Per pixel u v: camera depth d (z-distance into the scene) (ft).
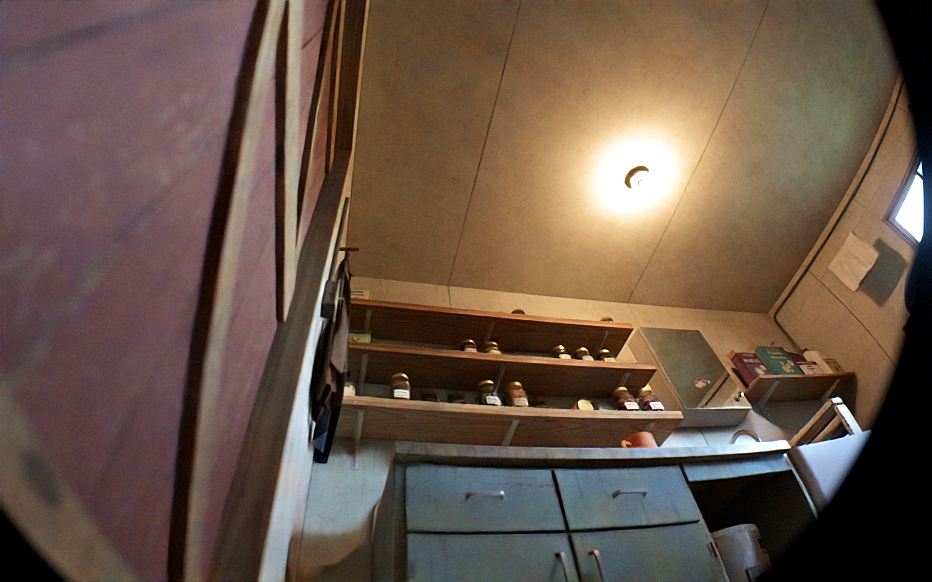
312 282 3.896
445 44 6.567
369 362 6.451
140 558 1.175
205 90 1.433
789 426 6.918
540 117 7.198
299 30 2.543
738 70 6.812
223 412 2.076
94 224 0.898
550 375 6.726
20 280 0.681
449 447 3.884
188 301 1.504
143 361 1.189
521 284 9.051
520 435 5.983
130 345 1.106
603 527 3.452
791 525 3.800
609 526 3.463
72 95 0.769
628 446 5.290
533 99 7.039
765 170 7.800
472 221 8.219
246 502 2.266
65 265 0.808
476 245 8.508
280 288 3.164
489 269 8.824
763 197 8.112
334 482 5.335
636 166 7.705
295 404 2.933
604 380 6.849
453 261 8.697
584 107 7.125
